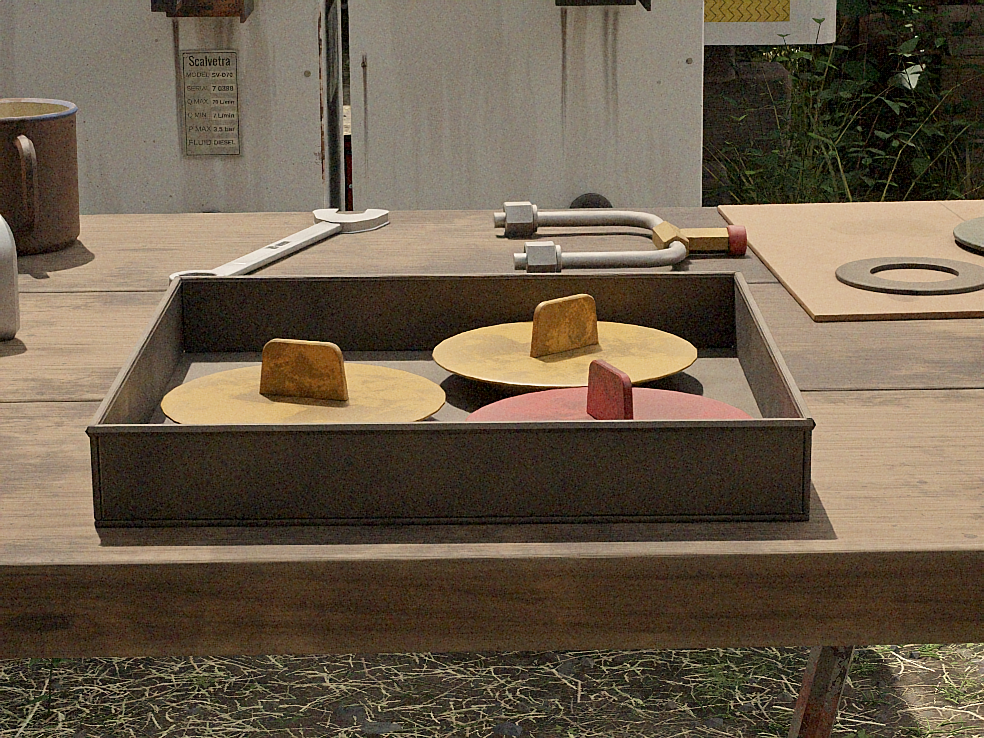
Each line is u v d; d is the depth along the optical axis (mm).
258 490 893
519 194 2997
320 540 881
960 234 1371
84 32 2854
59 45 2857
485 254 1376
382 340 1144
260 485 893
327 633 869
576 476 893
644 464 891
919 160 5626
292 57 2867
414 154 2981
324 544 877
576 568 865
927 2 5855
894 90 6516
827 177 4758
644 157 2988
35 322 1221
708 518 897
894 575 868
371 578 864
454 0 2934
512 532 888
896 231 1412
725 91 5210
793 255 1347
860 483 944
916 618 873
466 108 2968
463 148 2980
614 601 869
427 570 864
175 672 2890
